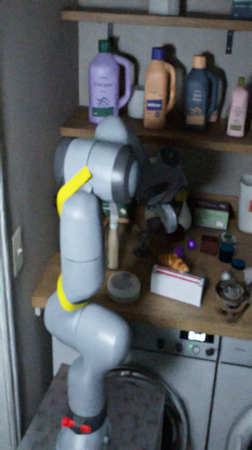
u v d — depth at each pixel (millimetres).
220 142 1656
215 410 1664
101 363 1006
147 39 1910
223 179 2073
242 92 1662
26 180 1397
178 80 1949
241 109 1683
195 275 1678
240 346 1537
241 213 1961
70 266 938
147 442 1221
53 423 1261
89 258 926
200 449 1746
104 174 915
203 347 1565
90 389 1066
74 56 1903
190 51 1898
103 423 1139
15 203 1313
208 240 1799
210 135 1726
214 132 1763
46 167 1605
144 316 1474
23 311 1461
